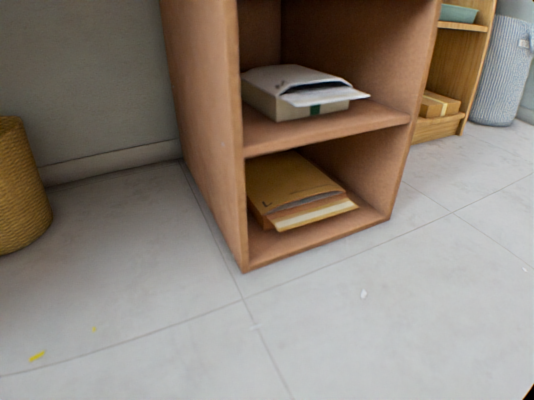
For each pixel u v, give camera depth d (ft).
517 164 3.111
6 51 2.165
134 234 2.235
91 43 2.453
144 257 2.026
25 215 2.032
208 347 1.472
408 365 1.347
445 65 3.718
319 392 1.270
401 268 1.889
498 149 3.457
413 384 1.266
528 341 1.353
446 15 2.848
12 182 1.881
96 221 2.379
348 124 1.681
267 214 2.082
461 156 3.282
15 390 1.199
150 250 2.085
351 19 2.079
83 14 2.308
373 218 2.262
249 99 2.029
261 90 1.818
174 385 1.304
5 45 2.138
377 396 1.236
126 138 3.022
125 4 2.412
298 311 1.645
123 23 2.484
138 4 2.456
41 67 2.363
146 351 1.447
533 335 1.376
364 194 2.458
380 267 1.904
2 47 2.133
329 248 2.069
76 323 1.571
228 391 1.284
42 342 1.454
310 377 1.331
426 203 2.502
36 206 2.132
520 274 1.767
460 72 3.548
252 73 2.025
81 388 1.264
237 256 1.885
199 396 1.264
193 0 1.416
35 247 2.105
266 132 1.598
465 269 1.847
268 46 3.078
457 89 3.655
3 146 1.764
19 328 1.513
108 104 2.780
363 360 1.388
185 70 2.015
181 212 2.466
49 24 2.227
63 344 1.455
